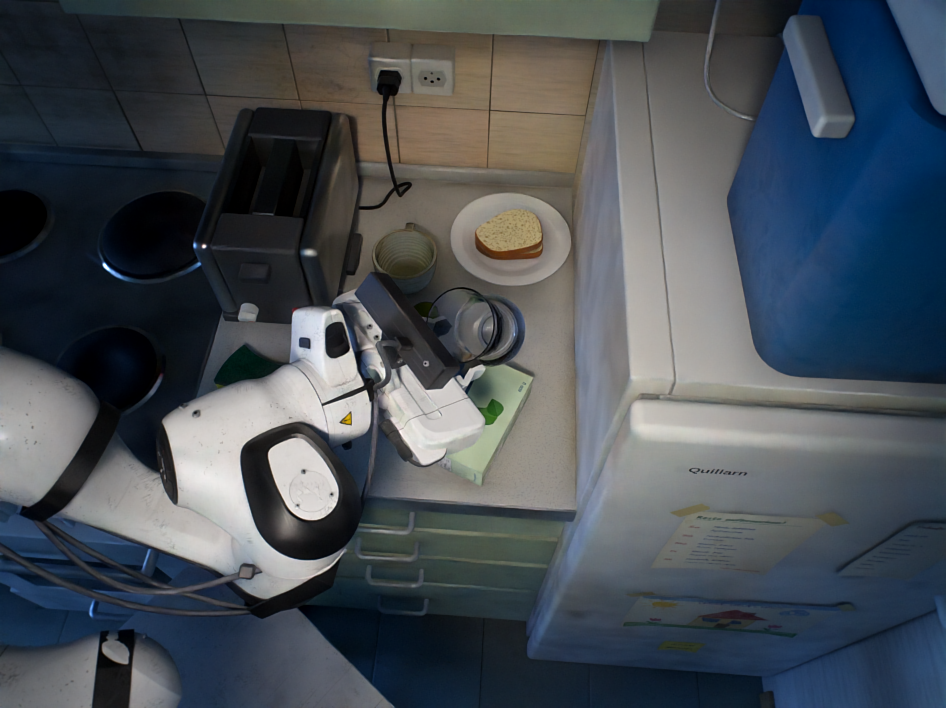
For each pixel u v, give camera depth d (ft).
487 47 3.479
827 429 2.100
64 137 4.165
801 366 2.115
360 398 2.145
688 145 2.717
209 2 2.155
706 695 5.453
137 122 4.033
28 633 5.646
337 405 2.100
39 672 1.842
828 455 2.112
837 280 1.787
